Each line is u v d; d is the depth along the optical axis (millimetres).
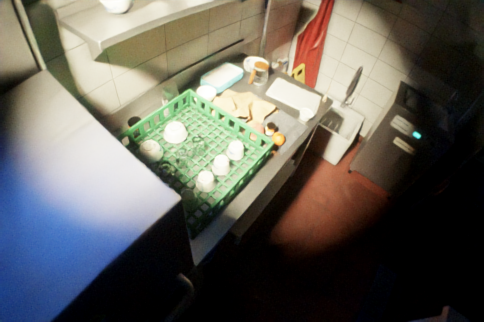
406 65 1691
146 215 362
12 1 455
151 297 555
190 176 967
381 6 1546
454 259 1703
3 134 417
